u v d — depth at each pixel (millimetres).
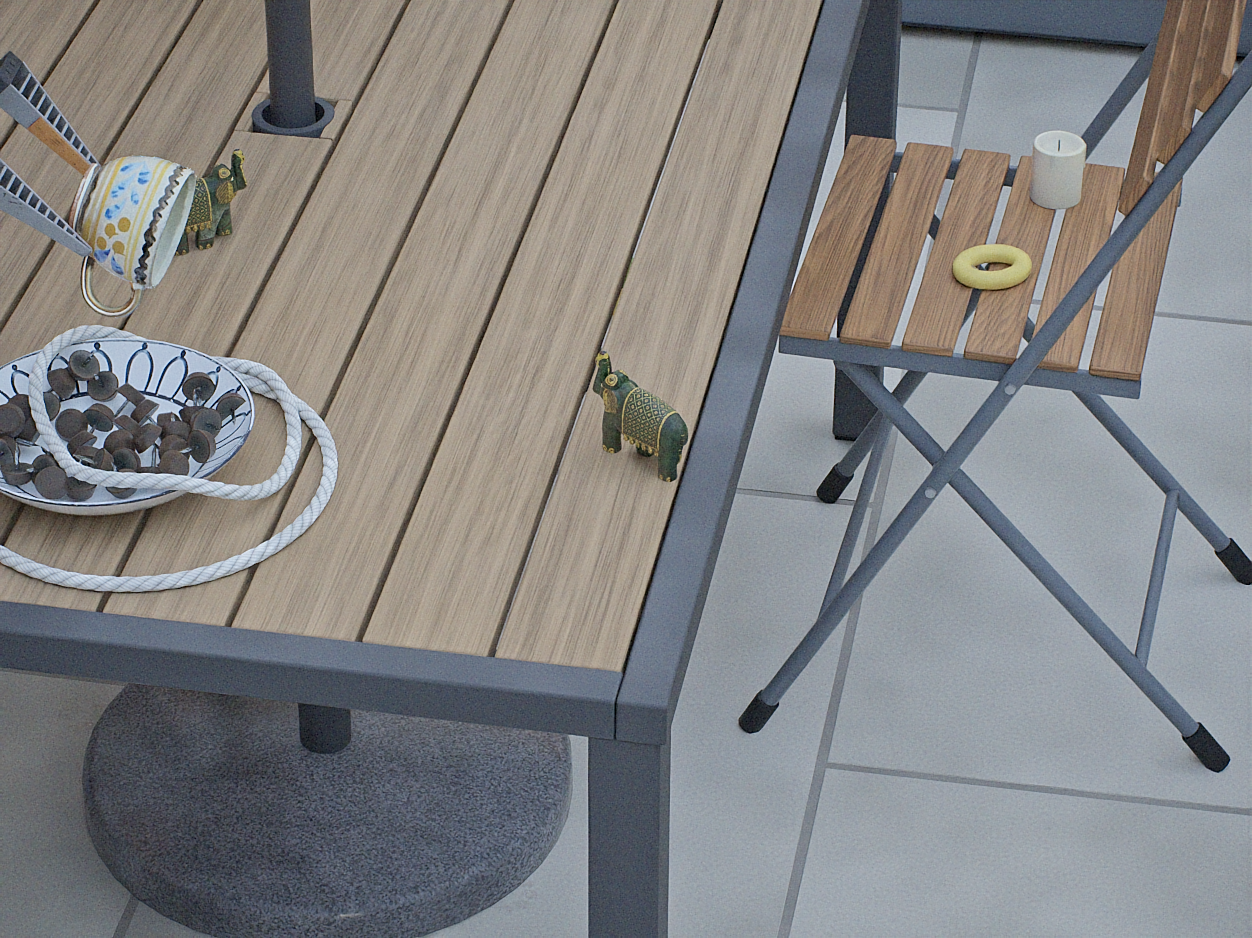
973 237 3492
